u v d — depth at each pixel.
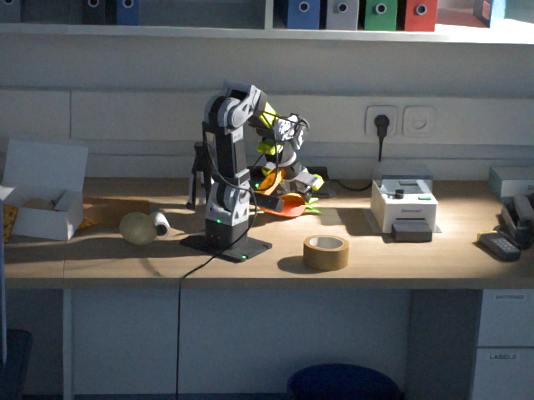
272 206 3.277
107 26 3.251
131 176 3.683
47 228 3.230
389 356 3.968
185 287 3.069
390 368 3.981
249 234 3.329
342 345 3.940
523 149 3.800
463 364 3.324
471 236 3.386
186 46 3.603
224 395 3.950
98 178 3.665
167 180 3.676
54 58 3.577
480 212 3.553
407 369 3.933
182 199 3.541
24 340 3.404
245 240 3.241
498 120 3.713
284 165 3.345
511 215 3.483
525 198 3.474
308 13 3.301
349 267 3.161
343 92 3.676
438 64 3.693
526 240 3.350
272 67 3.647
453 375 3.418
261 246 3.233
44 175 3.312
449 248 3.303
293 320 3.898
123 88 3.612
